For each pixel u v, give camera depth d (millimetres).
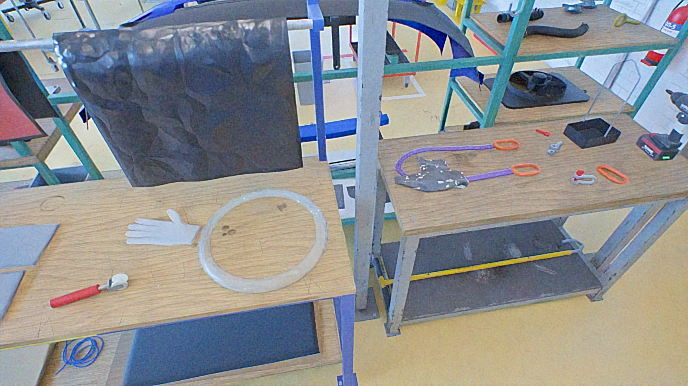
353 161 2435
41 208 1242
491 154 1441
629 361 1673
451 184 1292
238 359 1459
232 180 1333
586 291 1814
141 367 1441
